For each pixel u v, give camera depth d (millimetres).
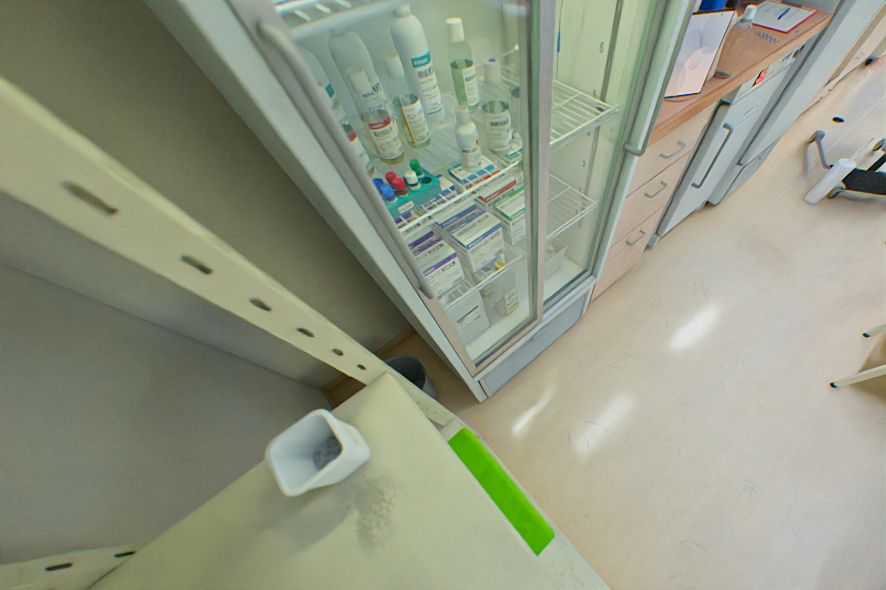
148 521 421
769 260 1656
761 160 1807
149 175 571
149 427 524
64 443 407
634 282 1603
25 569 272
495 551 323
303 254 865
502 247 763
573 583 614
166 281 694
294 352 1073
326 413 325
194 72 528
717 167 1411
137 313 697
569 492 1144
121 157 535
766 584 1005
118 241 165
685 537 1070
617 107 632
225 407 720
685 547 1057
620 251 1233
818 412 1266
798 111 1557
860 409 1268
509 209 709
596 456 1202
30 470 360
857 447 1199
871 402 1281
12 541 310
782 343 1419
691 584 1009
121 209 158
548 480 1164
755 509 1106
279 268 846
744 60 887
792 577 1012
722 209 1851
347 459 319
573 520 1101
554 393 1326
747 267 1636
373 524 337
